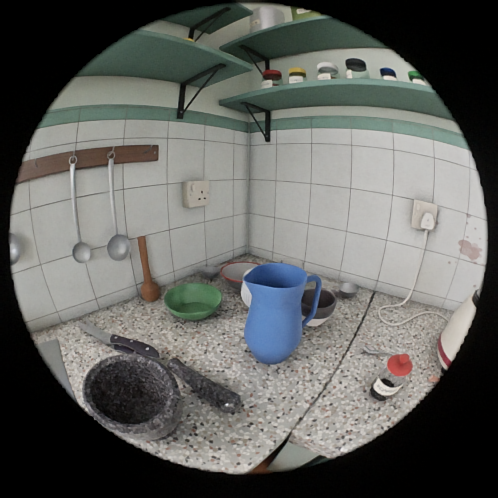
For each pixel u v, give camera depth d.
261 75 0.749
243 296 0.527
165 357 0.395
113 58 0.278
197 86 0.597
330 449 0.183
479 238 0.354
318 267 0.803
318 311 0.472
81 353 0.332
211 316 0.560
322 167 0.704
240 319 0.552
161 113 0.547
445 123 0.360
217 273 0.755
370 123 0.543
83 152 0.388
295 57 0.624
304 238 0.817
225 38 0.610
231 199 0.876
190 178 0.703
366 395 0.276
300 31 0.429
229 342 0.464
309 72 0.618
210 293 0.624
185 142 0.649
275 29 0.436
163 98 0.541
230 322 0.538
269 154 0.829
